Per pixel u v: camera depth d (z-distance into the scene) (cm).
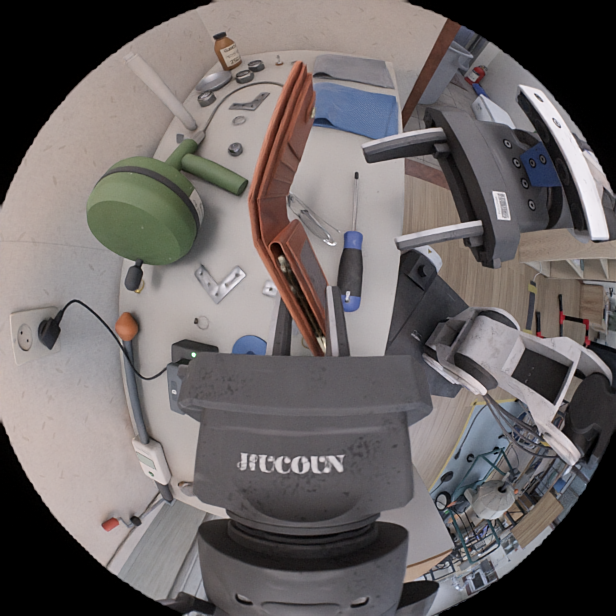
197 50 15.1
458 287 99.0
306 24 13.5
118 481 24.3
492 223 8.8
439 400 105.3
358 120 26.3
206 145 27.9
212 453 6.3
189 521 78.8
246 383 8.0
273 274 11.4
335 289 13.9
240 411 7.4
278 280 11.7
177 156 22.5
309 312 13.3
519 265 95.4
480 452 109.4
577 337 96.3
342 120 26.3
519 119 48.5
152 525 58.4
